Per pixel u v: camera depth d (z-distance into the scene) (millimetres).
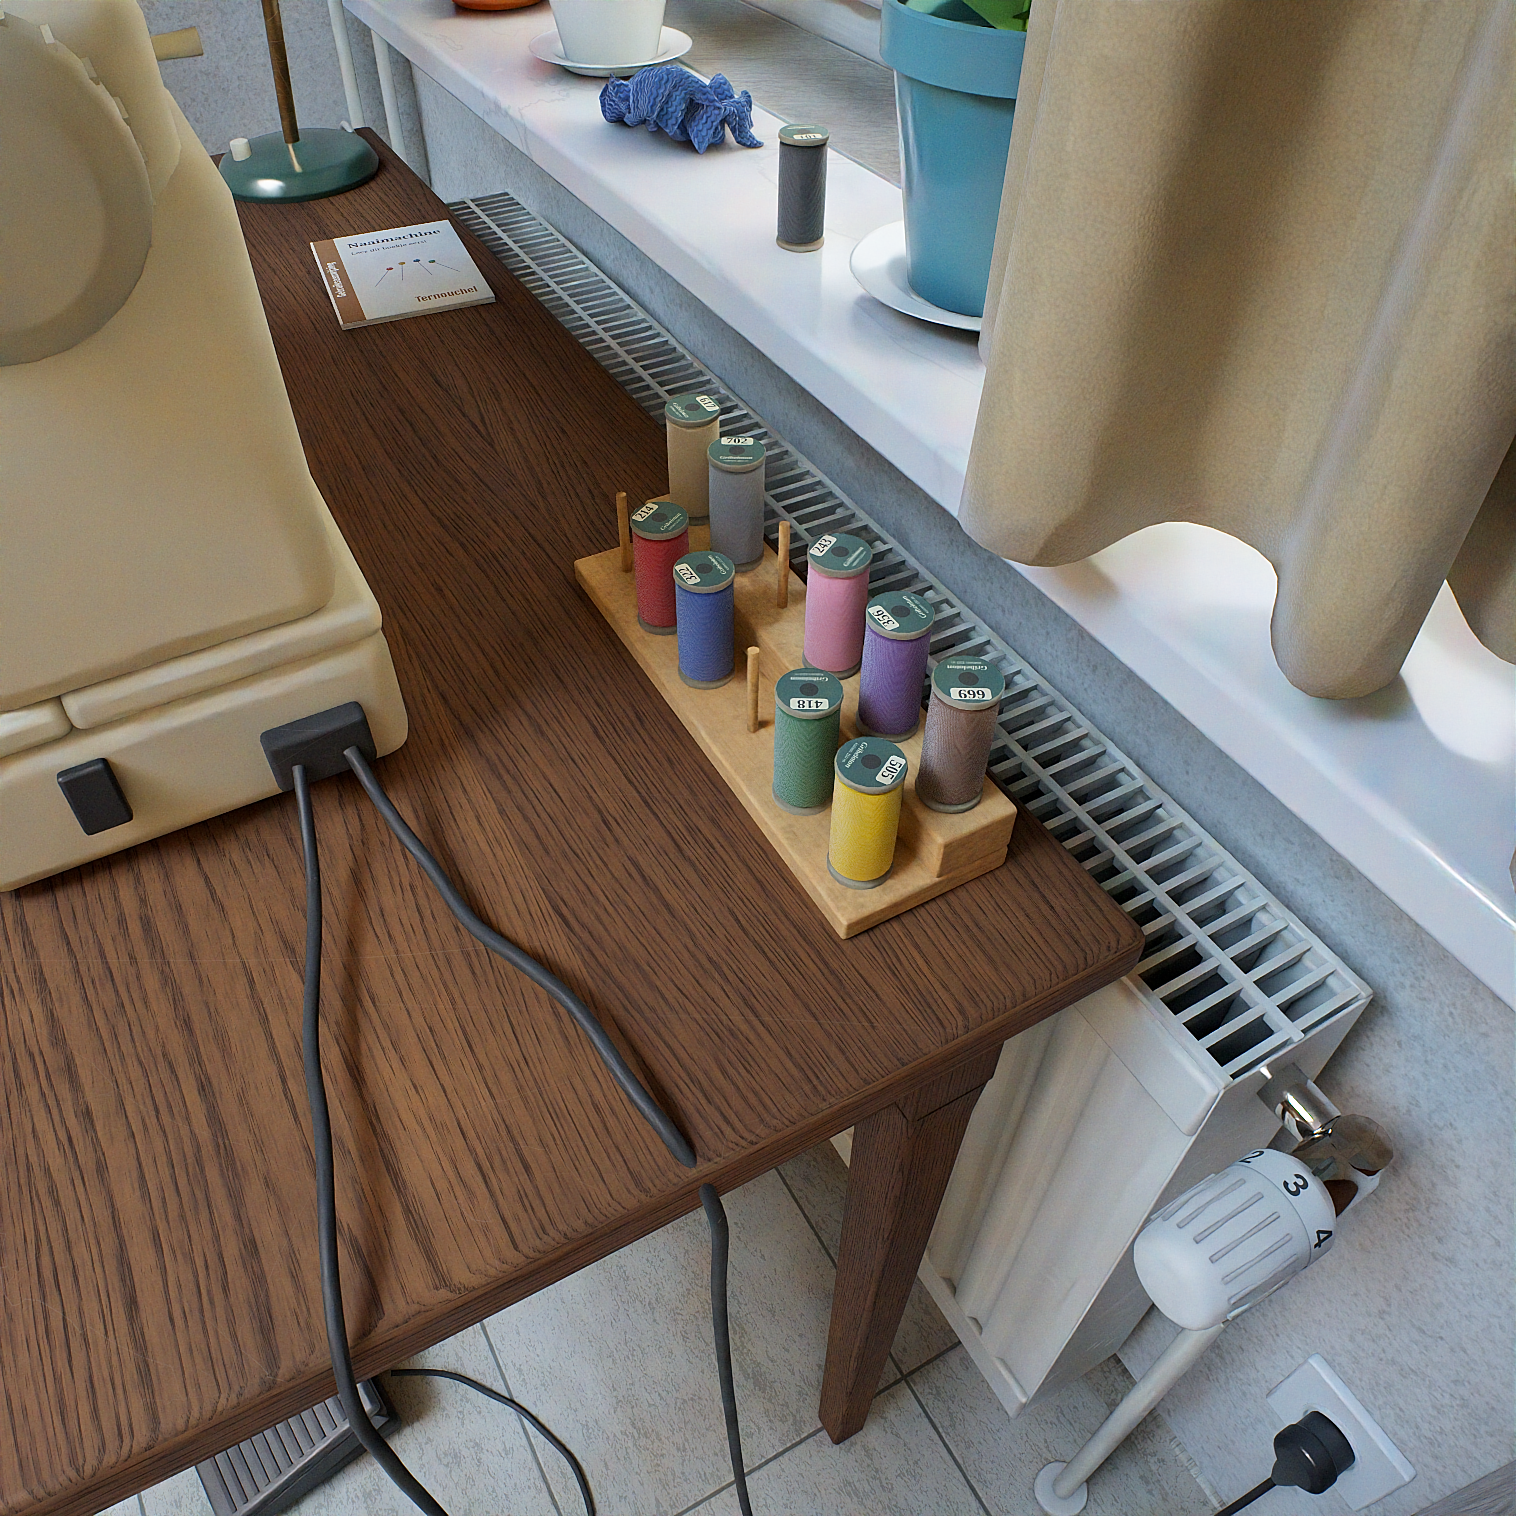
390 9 951
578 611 573
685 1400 998
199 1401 325
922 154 498
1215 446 386
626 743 511
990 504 379
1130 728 670
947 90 467
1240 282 345
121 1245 356
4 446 338
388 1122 387
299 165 933
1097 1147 595
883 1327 770
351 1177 373
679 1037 411
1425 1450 649
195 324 344
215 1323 340
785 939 441
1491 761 356
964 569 762
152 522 376
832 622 468
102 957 430
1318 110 312
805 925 445
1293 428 367
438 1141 383
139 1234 358
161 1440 319
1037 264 324
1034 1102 640
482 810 483
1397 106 301
